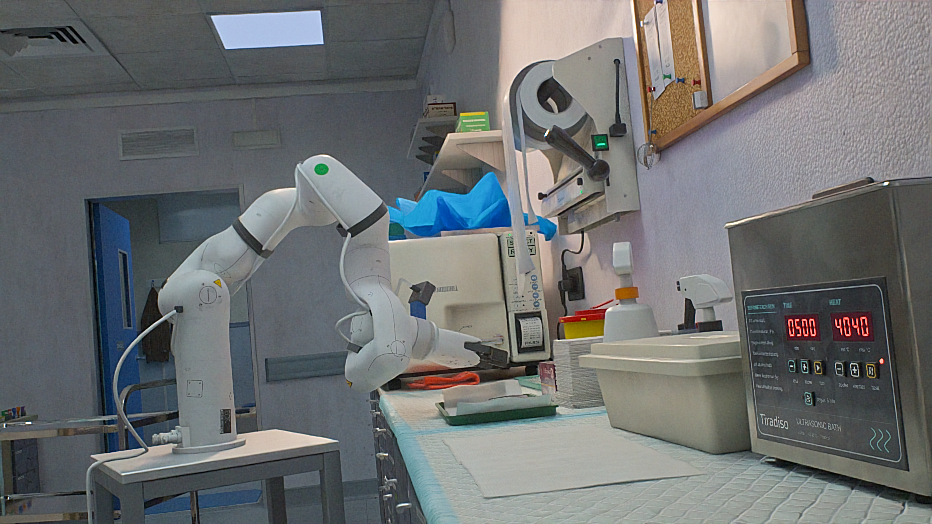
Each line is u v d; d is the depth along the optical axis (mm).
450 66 4617
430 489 909
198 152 5984
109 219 6342
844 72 1081
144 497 1400
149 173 5957
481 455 1100
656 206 1766
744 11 1307
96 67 5417
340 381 6007
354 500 5871
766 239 834
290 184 6062
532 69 1955
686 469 886
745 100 1331
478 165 3795
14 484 5306
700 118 1472
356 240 1670
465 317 2451
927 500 666
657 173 1745
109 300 6139
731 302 1457
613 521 703
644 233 1850
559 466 962
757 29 1272
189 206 9123
